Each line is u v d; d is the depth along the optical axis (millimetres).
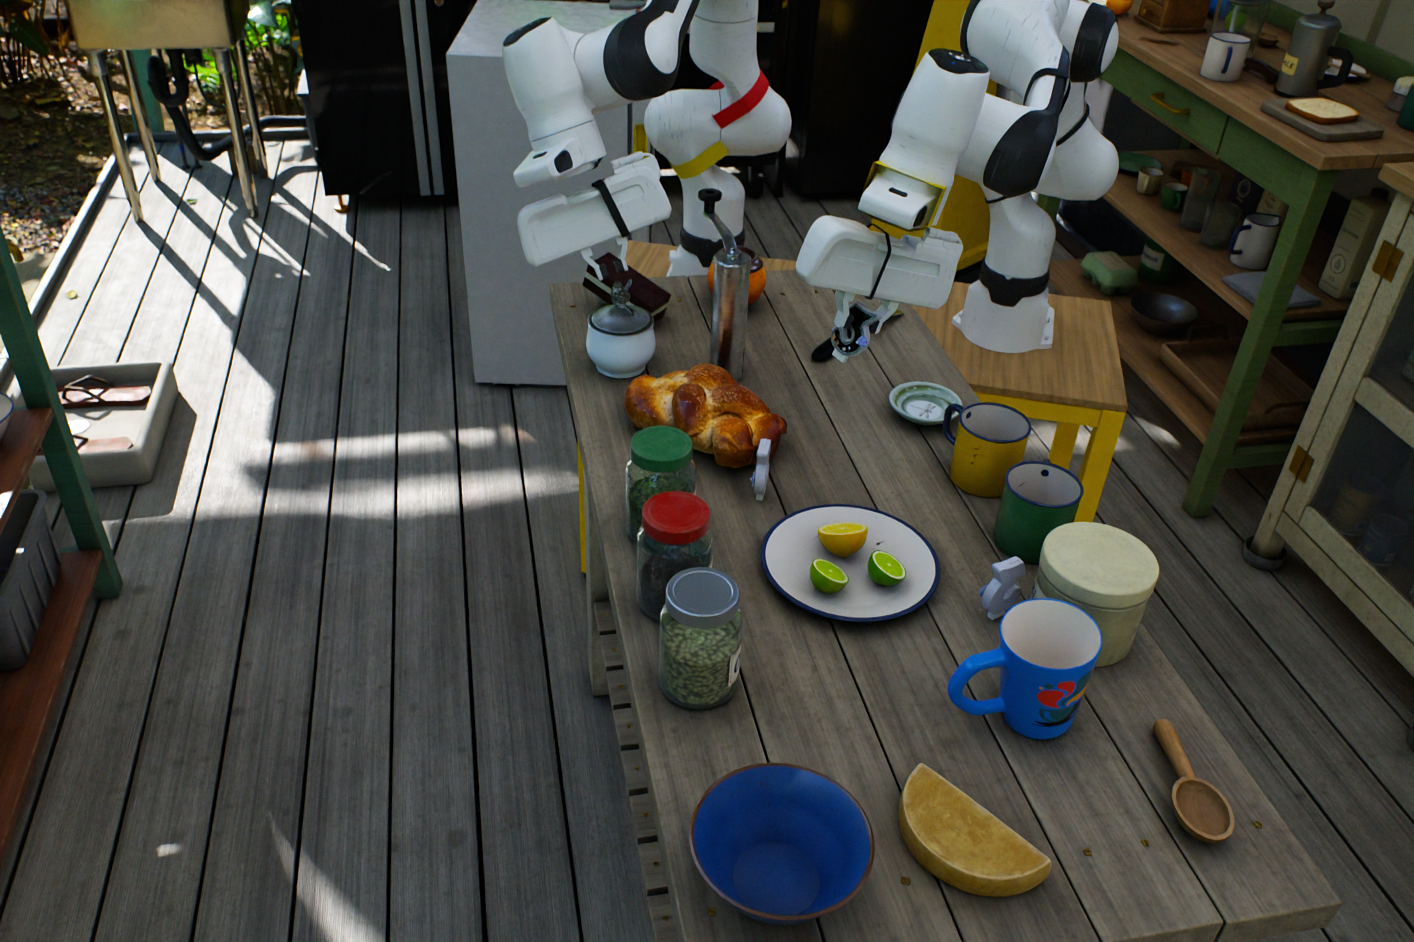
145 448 2630
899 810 1000
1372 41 2684
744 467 1425
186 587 2381
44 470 2579
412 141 3751
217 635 2274
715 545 1301
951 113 1239
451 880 1854
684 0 1491
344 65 3573
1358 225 2429
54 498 2599
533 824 1946
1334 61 2632
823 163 4016
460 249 3700
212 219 3808
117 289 3397
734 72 1905
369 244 3704
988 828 969
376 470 2731
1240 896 960
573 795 1997
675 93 1976
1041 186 1913
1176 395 2785
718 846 947
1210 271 2606
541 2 2909
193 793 1971
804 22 3861
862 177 4076
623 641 1174
